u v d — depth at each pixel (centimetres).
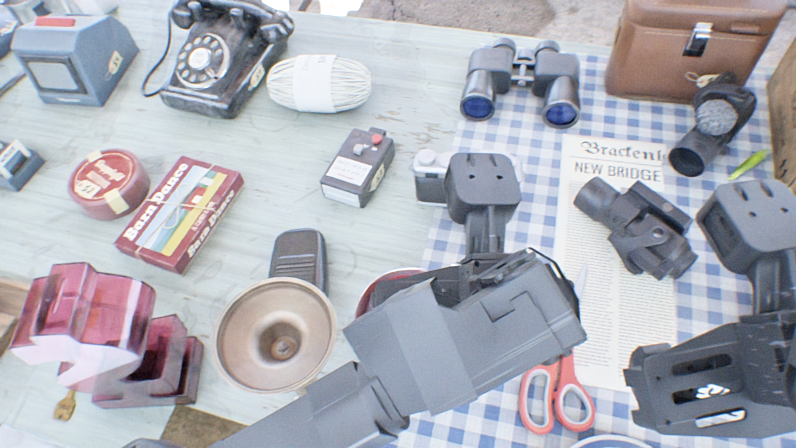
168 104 87.3
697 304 63.3
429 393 29.7
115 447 60.5
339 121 84.6
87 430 61.8
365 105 86.0
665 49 73.3
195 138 85.5
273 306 46.9
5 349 68.1
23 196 82.3
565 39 204.4
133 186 76.6
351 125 83.9
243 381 43.1
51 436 61.8
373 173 74.0
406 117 83.8
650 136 77.5
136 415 62.2
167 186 76.4
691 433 30.8
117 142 86.7
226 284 70.6
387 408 30.3
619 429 56.7
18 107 93.9
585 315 63.8
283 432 32.9
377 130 78.7
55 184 83.1
